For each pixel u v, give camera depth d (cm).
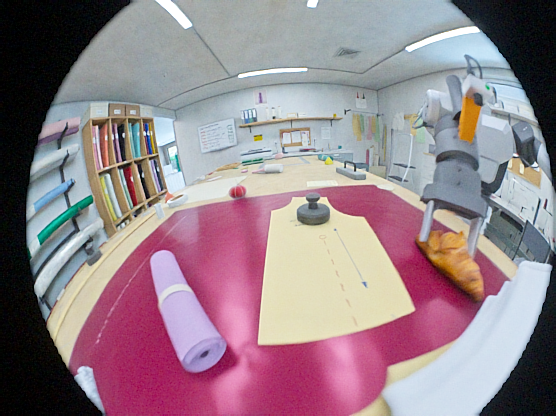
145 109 137.7
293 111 292.8
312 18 70.8
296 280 19.3
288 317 14.8
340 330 12.7
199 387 7.5
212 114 274.4
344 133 321.7
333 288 17.5
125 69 48.7
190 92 197.7
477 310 7.9
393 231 26.5
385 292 15.5
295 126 308.5
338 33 92.9
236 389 8.0
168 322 10.3
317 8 55.0
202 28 58.9
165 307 11.6
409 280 16.2
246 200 49.7
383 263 19.7
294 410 6.5
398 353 9.1
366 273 18.7
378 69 166.6
